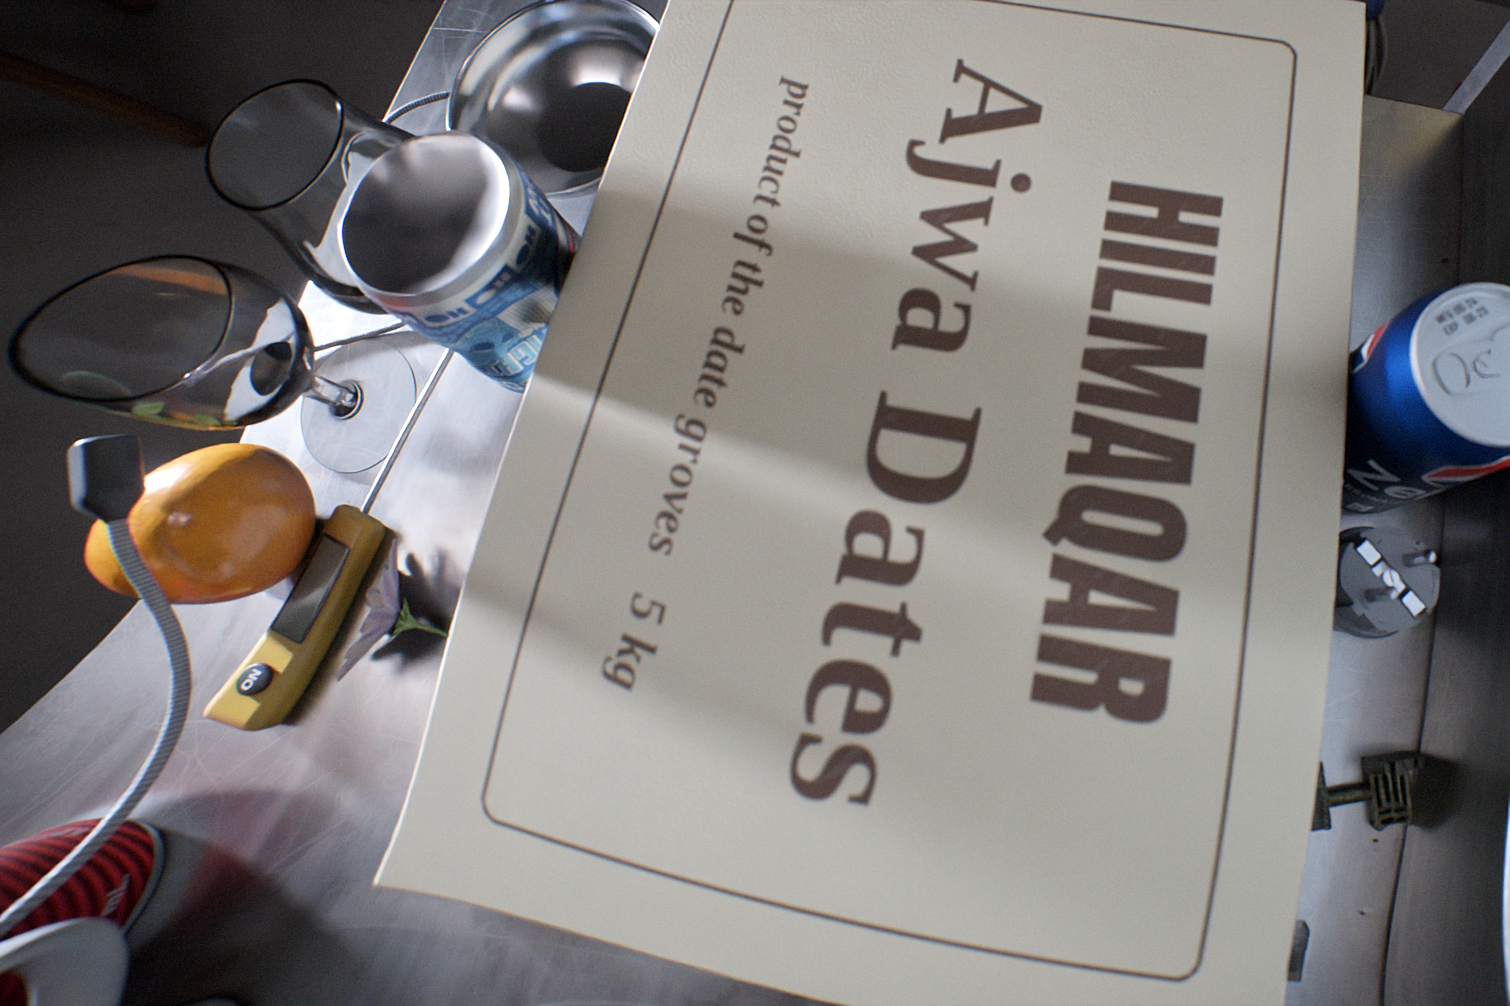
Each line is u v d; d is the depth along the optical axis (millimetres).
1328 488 290
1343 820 329
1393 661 349
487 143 308
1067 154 334
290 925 324
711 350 310
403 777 339
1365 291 401
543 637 279
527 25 427
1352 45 347
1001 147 335
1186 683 272
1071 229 323
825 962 247
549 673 276
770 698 272
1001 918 251
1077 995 242
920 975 245
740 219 327
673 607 282
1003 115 339
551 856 257
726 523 290
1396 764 314
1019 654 275
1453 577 345
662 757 267
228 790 340
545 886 254
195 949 325
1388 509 353
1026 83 344
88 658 359
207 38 1529
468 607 283
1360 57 345
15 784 346
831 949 248
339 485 380
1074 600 280
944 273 318
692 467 297
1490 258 371
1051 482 293
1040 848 257
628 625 280
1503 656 291
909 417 301
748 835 259
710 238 325
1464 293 273
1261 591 280
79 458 308
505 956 317
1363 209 415
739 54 351
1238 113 338
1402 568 309
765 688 273
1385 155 424
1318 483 291
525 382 368
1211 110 338
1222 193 327
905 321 312
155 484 323
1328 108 338
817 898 253
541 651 278
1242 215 324
